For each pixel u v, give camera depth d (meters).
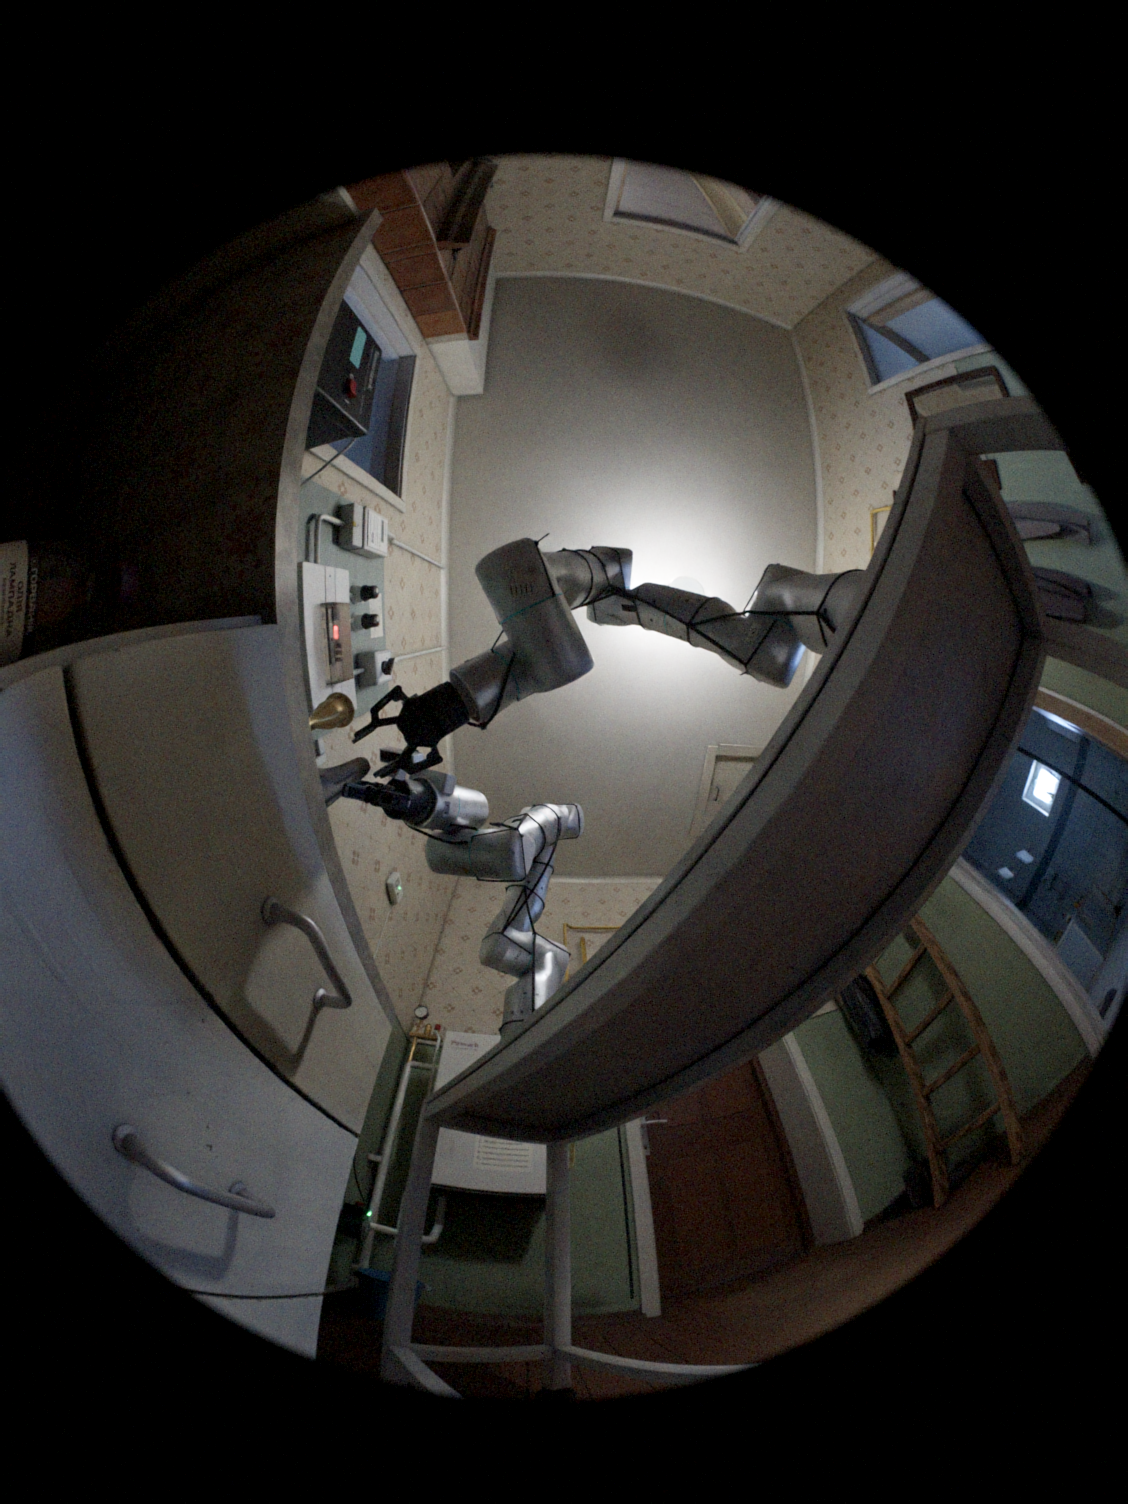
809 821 0.245
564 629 0.462
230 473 0.135
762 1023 0.357
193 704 0.122
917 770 0.225
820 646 0.395
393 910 1.450
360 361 0.204
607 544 1.845
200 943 0.119
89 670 0.061
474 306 0.764
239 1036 0.135
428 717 0.528
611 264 0.728
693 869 0.257
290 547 0.178
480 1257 0.538
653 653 2.098
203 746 0.131
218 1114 0.088
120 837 0.081
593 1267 0.501
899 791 0.234
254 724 0.169
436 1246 0.559
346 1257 0.377
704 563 1.859
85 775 0.068
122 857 0.082
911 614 0.146
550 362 1.321
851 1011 1.278
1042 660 0.128
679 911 0.247
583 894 2.613
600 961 0.305
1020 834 1.766
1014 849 1.839
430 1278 0.410
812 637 0.398
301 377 0.112
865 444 0.983
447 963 1.976
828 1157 0.704
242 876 0.158
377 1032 0.307
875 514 1.158
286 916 0.176
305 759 0.232
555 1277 0.232
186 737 0.119
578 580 0.523
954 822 0.232
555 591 0.452
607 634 2.061
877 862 0.265
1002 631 0.157
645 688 2.186
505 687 0.530
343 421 0.244
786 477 1.553
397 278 0.400
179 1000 0.095
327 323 0.095
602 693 2.206
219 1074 0.102
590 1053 0.384
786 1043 1.360
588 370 1.343
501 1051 0.383
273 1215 0.059
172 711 0.109
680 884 0.262
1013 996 0.399
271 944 0.176
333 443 1.508
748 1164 0.977
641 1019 0.349
